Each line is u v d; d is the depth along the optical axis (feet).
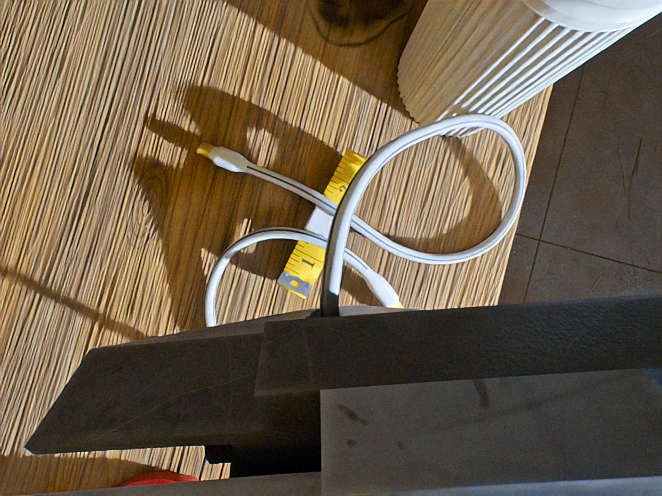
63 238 0.756
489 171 0.813
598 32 0.422
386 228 0.797
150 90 0.770
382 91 0.800
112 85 0.765
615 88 3.885
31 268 0.751
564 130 3.846
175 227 0.770
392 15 0.803
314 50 0.792
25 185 0.753
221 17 0.781
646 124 3.900
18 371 0.747
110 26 0.767
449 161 0.807
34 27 0.758
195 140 0.774
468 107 0.654
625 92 3.891
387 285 0.744
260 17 0.786
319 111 0.791
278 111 0.786
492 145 0.814
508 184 0.815
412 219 0.801
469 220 0.808
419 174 0.803
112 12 0.767
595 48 0.467
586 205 3.850
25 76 0.755
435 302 0.801
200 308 0.771
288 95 0.787
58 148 0.757
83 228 0.758
